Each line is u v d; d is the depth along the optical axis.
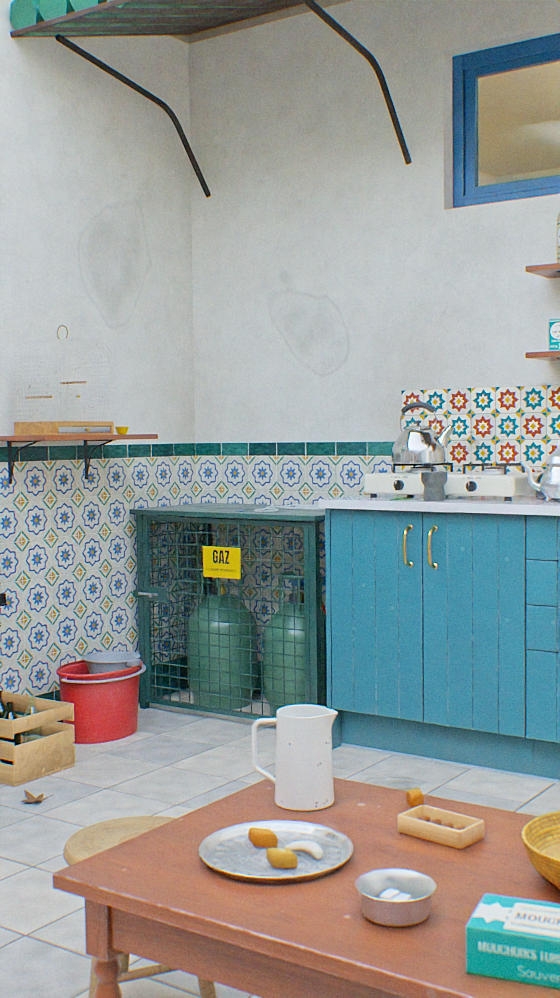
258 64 4.820
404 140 4.380
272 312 4.846
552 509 3.528
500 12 4.192
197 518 4.529
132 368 4.771
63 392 4.446
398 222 4.479
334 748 4.108
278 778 2.073
